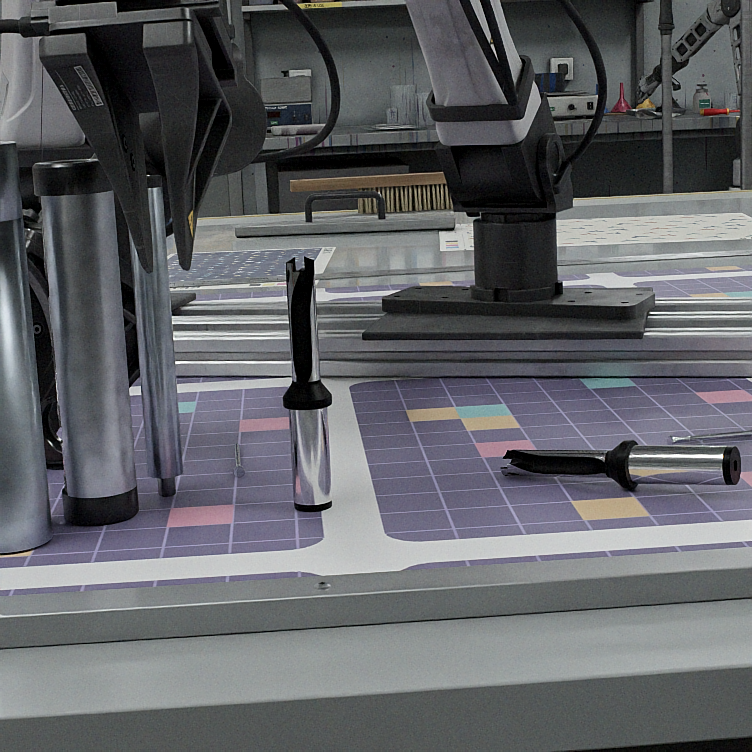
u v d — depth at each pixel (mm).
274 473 830
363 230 1995
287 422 948
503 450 856
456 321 1076
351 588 601
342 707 535
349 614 596
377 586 602
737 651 554
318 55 5670
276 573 664
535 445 864
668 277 1486
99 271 723
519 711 540
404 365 1064
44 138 1121
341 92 5705
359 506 760
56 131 1122
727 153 5854
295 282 732
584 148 1054
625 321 1045
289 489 796
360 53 5679
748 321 1072
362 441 891
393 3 5401
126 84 670
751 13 4202
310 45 5661
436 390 1021
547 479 793
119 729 531
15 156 687
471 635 582
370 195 1999
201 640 590
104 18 607
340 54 5675
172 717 531
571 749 544
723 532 691
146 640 592
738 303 1138
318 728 536
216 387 1064
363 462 844
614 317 1053
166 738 532
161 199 762
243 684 546
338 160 5582
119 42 625
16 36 1072
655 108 5563
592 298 1088
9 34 1086
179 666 565
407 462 840
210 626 593
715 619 586
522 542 691
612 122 5085
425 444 877
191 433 931
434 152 5776
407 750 540
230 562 682
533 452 790
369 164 5271
